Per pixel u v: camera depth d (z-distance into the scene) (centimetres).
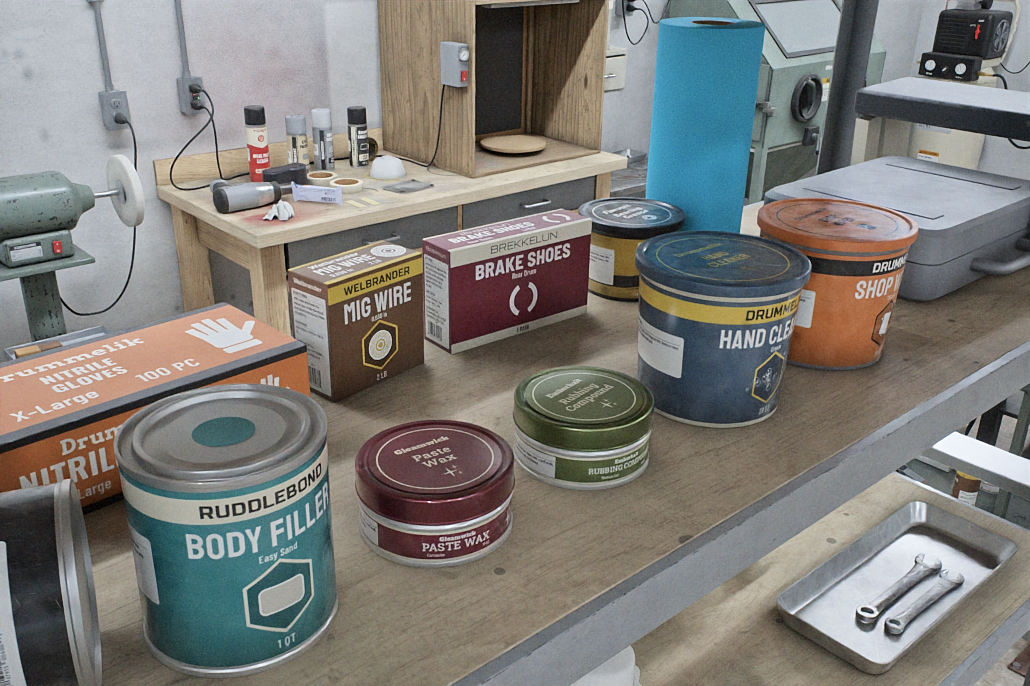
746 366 76.0
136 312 322.1
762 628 120.6
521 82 381.3
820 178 119.8
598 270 102.8
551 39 368.6
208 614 50.8
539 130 386.3
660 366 78.4
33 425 62.6
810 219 88.9
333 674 52.8
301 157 320.2
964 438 169.9
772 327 75.2
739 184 109.2
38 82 281.1
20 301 296.8
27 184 255.0
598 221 100.3
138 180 269.3
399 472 62.1
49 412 64.2
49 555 46.3
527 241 91.5
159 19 297.6
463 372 86.9
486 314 91.3
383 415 79.3
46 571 45.9
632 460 70.4
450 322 88.9
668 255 79.0
